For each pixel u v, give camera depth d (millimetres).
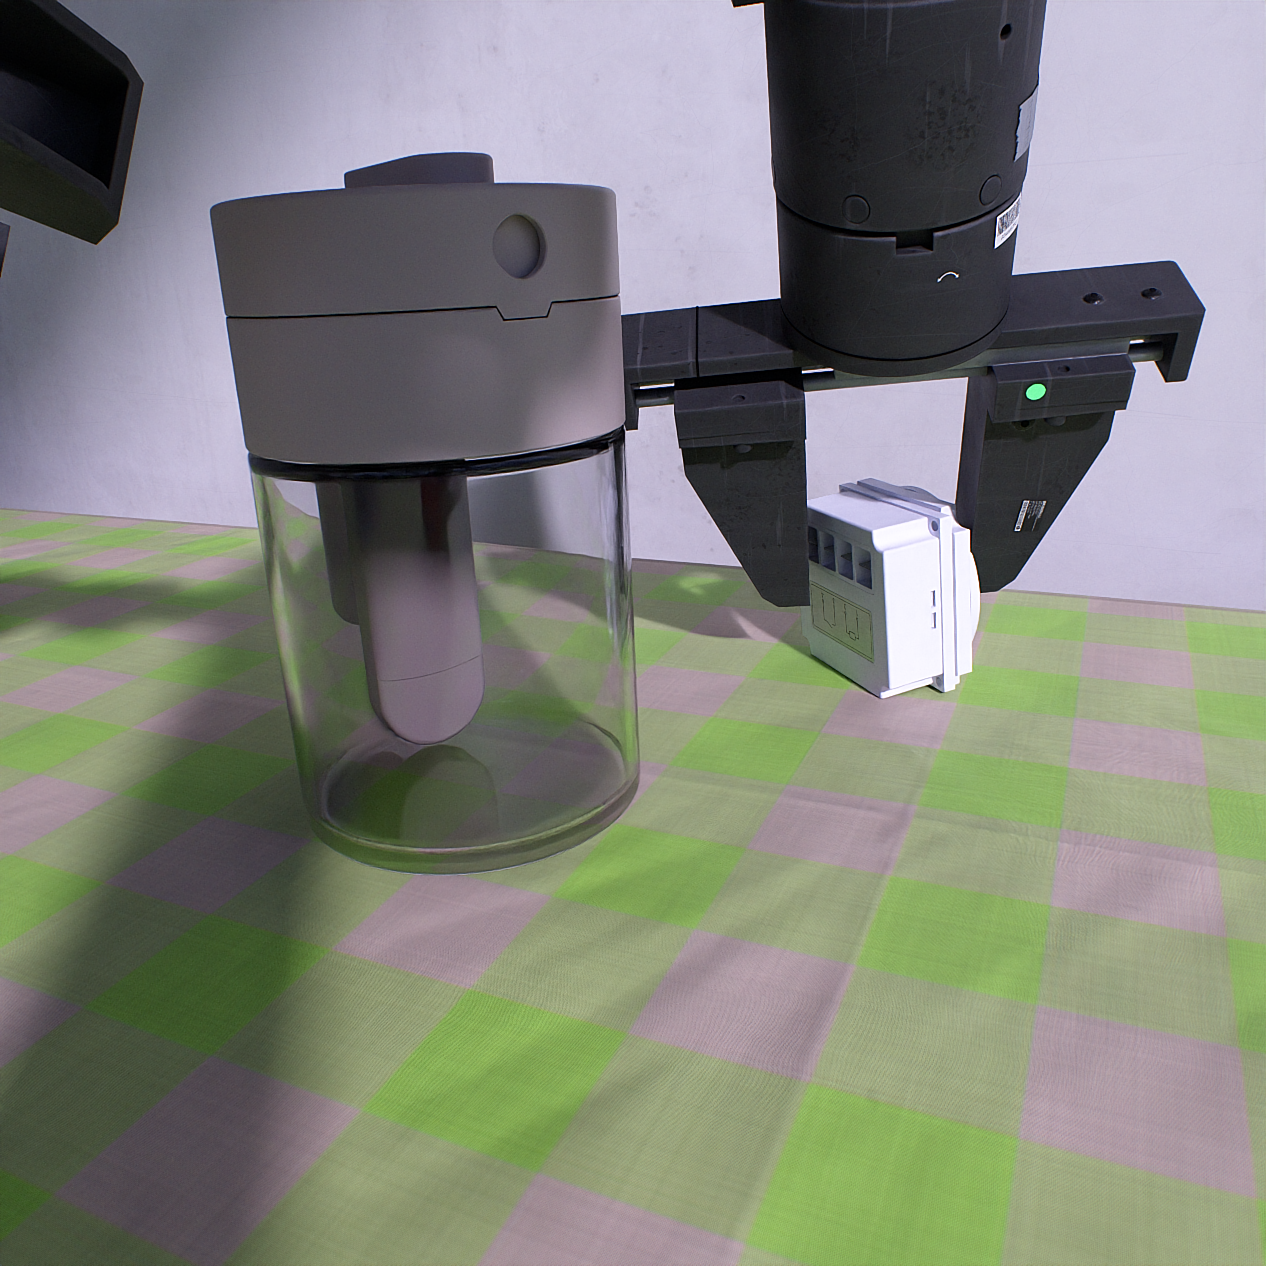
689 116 517
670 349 274
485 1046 188
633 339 280
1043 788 269
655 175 534
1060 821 253
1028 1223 148
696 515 586
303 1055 188
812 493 556
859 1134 166
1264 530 475
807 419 544
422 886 238
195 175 646
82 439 761
